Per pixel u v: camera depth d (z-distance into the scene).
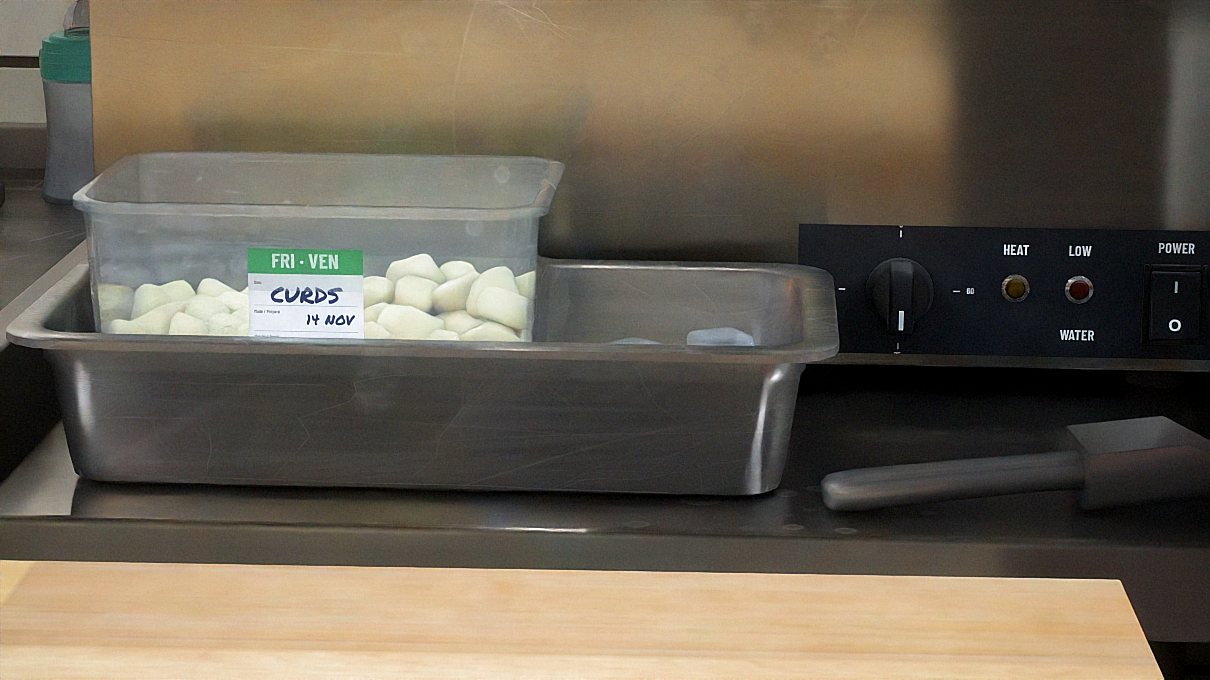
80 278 1.258
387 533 1.135
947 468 1.150
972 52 1.302
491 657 0.829
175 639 0.842
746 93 1.312
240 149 1.329
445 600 0.878
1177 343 1.322
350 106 1.322
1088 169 1.311
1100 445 1.177
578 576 0.903
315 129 1.325
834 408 1.317
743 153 1.318
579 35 1.310
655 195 1.324
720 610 0.871
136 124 1.329
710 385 1.151
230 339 1.148
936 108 1.309
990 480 1.148
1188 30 1.295
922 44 1.303
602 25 1.309
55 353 1.165
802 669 0.821
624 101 1.315
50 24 1.931
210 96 1.325
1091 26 1.297
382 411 1.163
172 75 1.324
